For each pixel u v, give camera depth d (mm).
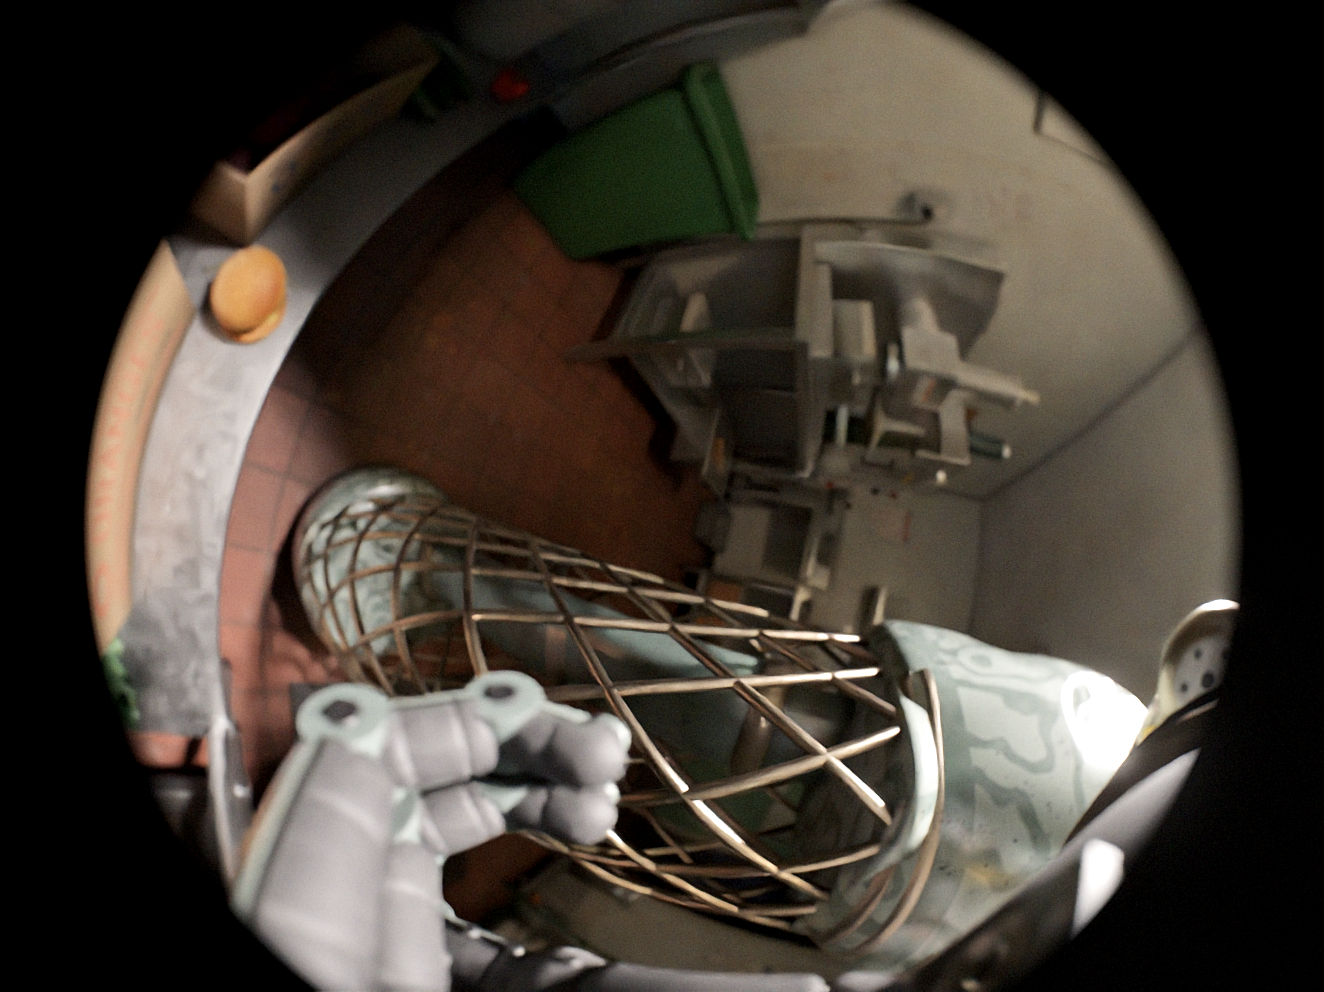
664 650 302
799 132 397
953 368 606
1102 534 604
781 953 794
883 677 190
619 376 1243
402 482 459
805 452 1164
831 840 124
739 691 168
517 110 279
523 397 853
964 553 1916
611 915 1078
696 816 115
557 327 887
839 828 125
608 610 374
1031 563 1173
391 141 153
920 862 69
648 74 297
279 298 141
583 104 392
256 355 161
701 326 1114
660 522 1867
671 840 216
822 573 2363
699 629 234
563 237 727
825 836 135
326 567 260
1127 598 403
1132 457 404
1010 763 79
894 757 123
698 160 420
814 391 811
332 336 348
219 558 159
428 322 529
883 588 1924
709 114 295
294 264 154
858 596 2236
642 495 1618
